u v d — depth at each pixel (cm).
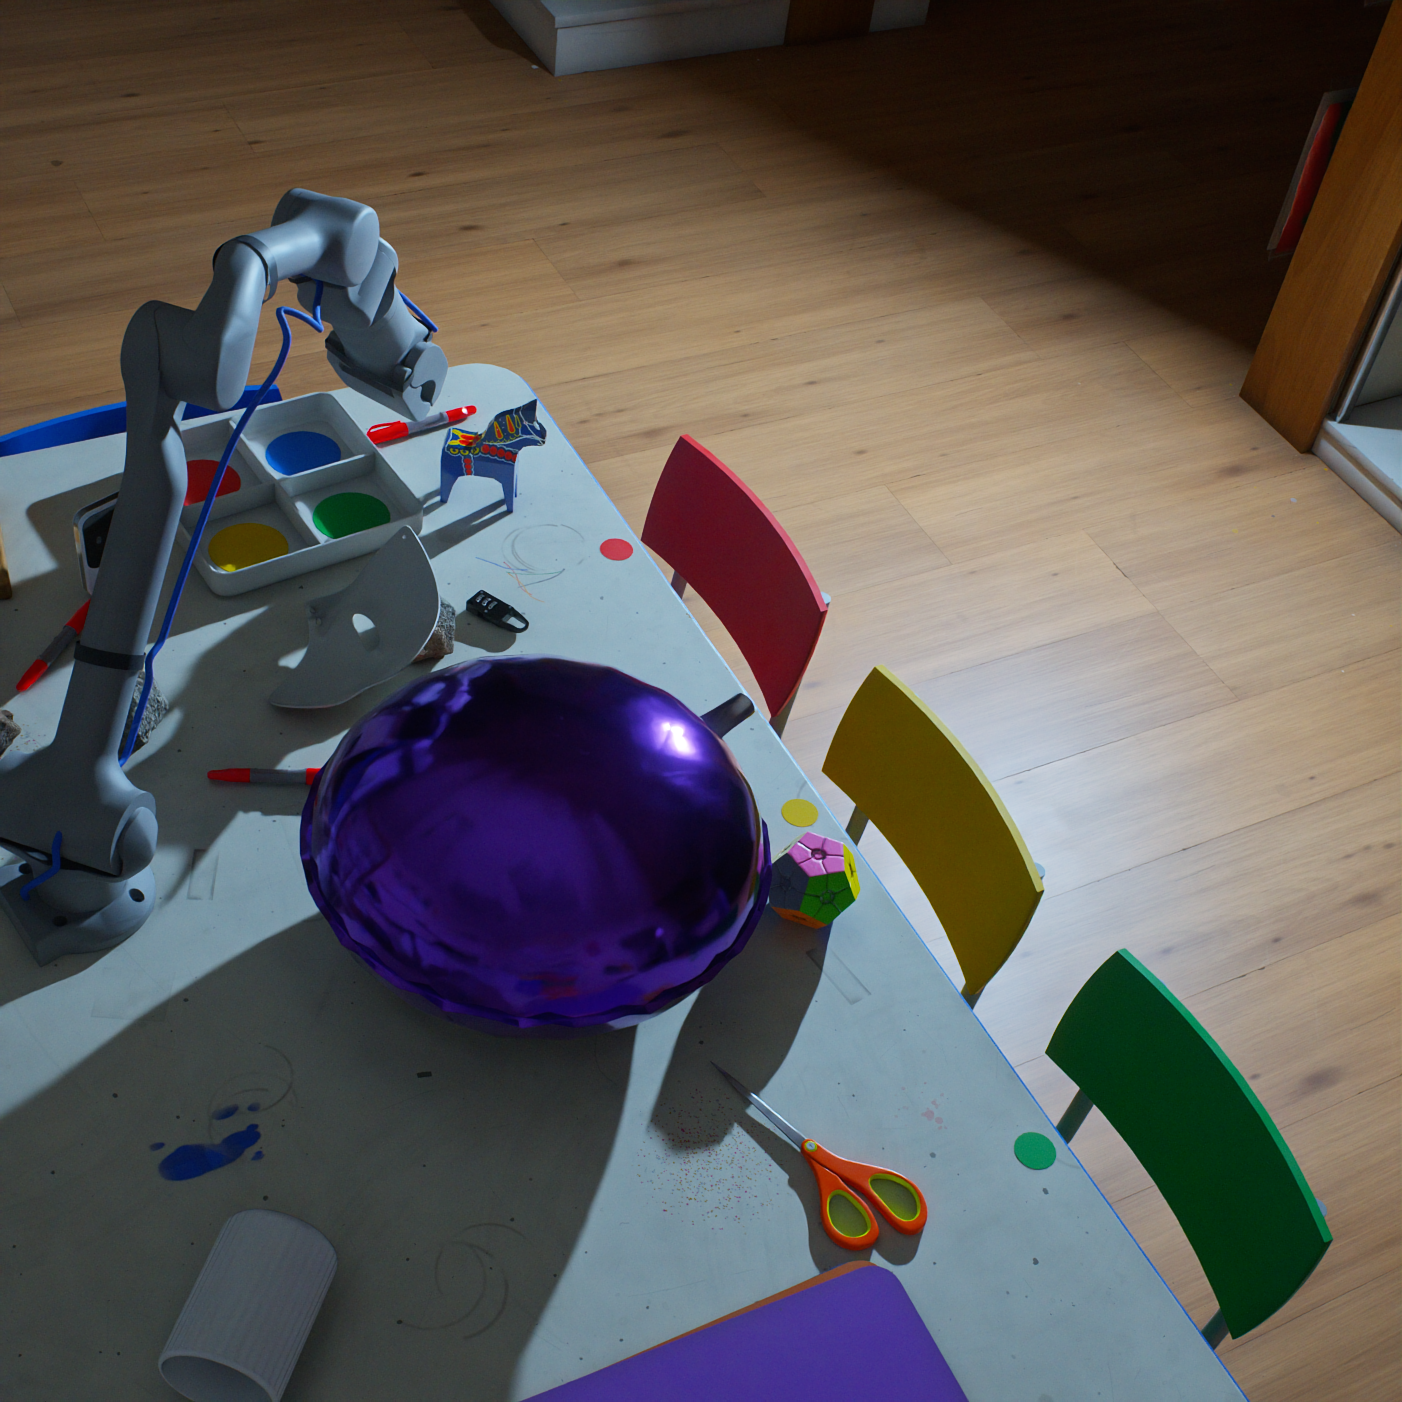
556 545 187.0
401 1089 143.5
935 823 178.9
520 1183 139.3
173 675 169.4
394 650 168.5
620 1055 147.8
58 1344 127.2
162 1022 145.0
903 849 183.1
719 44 381.0
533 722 142.6
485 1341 130.8
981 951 172.6
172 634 172.8
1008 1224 141.7
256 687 169.6
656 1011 140.9
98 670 140.9
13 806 141.6
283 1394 126.7
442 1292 132.8
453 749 140.3
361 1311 131.2
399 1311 131.5
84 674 141.1
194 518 181.7
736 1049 149.4
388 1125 141.3
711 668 177.9
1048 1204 143.2
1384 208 284.3
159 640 146.1
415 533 184.4
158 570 141.4
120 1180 135.8
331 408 194.8
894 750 182.2
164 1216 134.3
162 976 147.8
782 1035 150.8
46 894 147.1
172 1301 130.1
